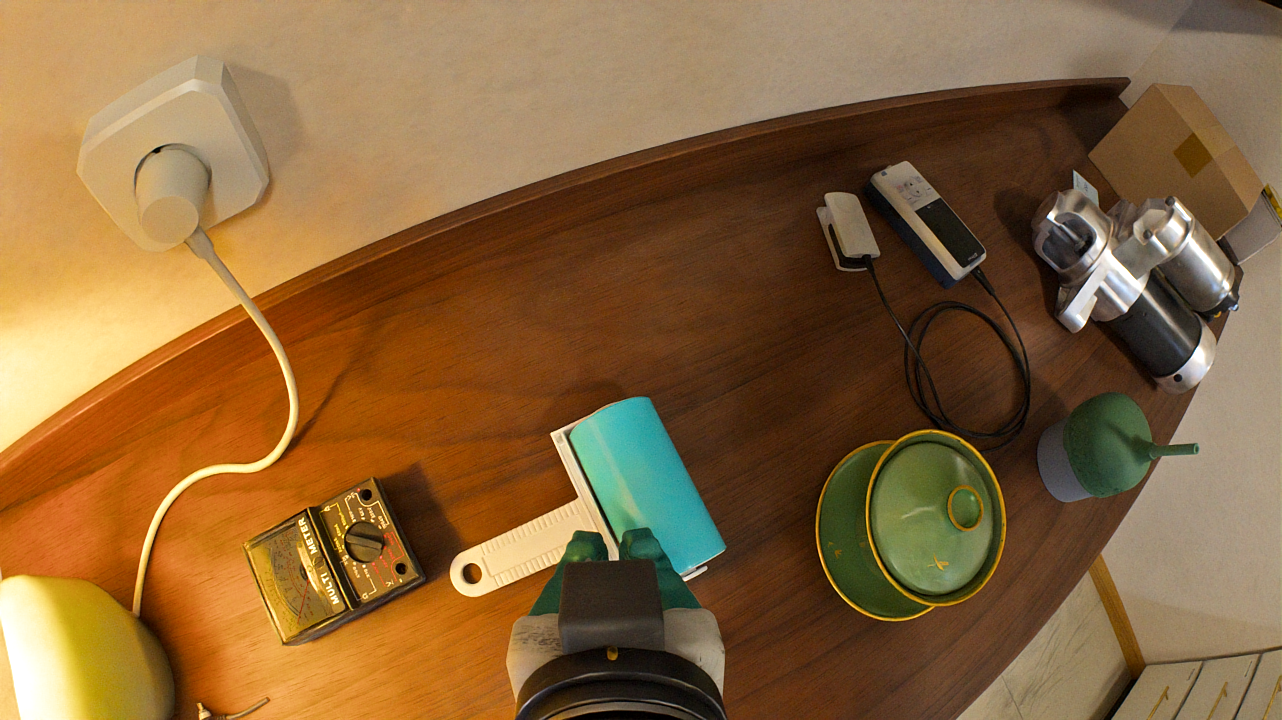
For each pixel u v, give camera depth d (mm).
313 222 276
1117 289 414
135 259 204
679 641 168
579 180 362
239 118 176
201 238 187
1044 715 1112
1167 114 475
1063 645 1208
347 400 324
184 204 162
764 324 398
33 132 108
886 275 439
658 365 371
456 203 336
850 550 329
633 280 395
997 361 426
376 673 260
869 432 377
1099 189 595
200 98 151
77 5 89
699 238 420
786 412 373
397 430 323
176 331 265
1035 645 1200
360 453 312
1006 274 473
